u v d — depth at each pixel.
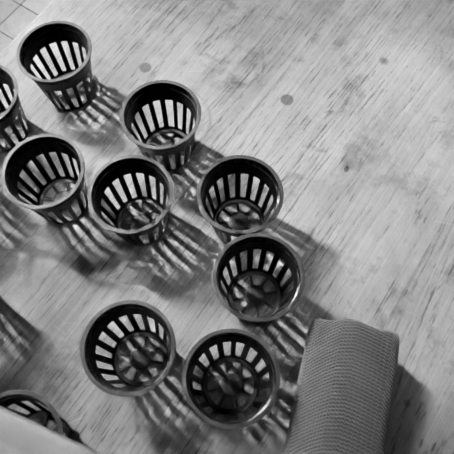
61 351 0.373
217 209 0.410
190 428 0.354
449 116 0.440
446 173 0.421
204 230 0.405
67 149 0.384
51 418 0.357
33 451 0.165
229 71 0.458
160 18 0.480
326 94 0.449
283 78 0.455
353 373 0.313
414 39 0.469
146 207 0.413
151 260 0.397
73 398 0.362
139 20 0.480
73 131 0.438
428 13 0.480
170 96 0.404
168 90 0.399
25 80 0.457
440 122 0.438
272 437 0.351
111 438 0.352
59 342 0.376
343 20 0.478
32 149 0.384
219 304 0.385
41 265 0.396
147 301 0.386
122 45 0.470
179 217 0.409
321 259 0.396
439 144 0.431
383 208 0.411
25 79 0.458
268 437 0.351
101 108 0.446
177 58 0.464
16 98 0.389
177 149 0.386
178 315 0.382
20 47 0.406
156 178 0.383
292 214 0.409
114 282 0.391
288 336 0.376
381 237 0.402
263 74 0.457
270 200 0.414
